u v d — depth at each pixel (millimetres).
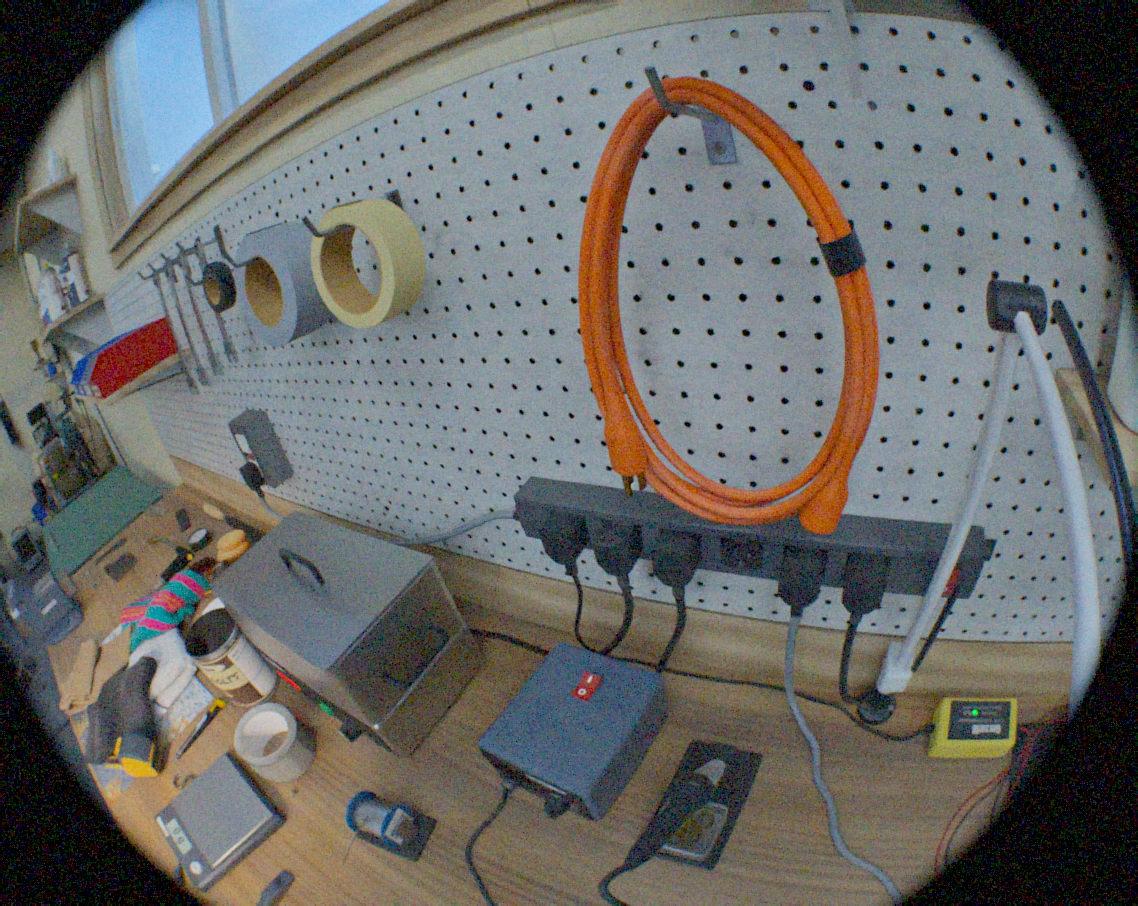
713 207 314
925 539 325
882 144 252
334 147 429
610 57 286
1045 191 183
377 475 674
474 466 564
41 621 725
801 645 478
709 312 355
